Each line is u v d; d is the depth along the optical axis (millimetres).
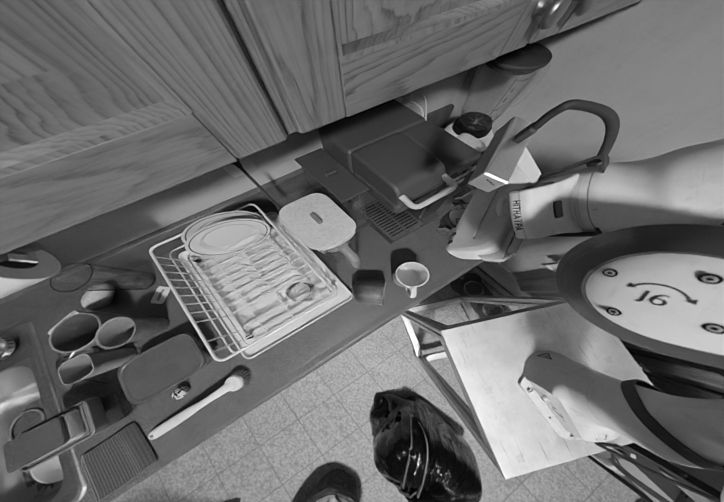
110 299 568
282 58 144
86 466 442
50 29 94
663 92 426
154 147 151
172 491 1072
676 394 990
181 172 177
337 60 165
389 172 370
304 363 523
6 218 141
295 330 545
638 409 317
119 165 149
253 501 1057
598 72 470
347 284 600
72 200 153
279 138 198
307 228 399
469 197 360
